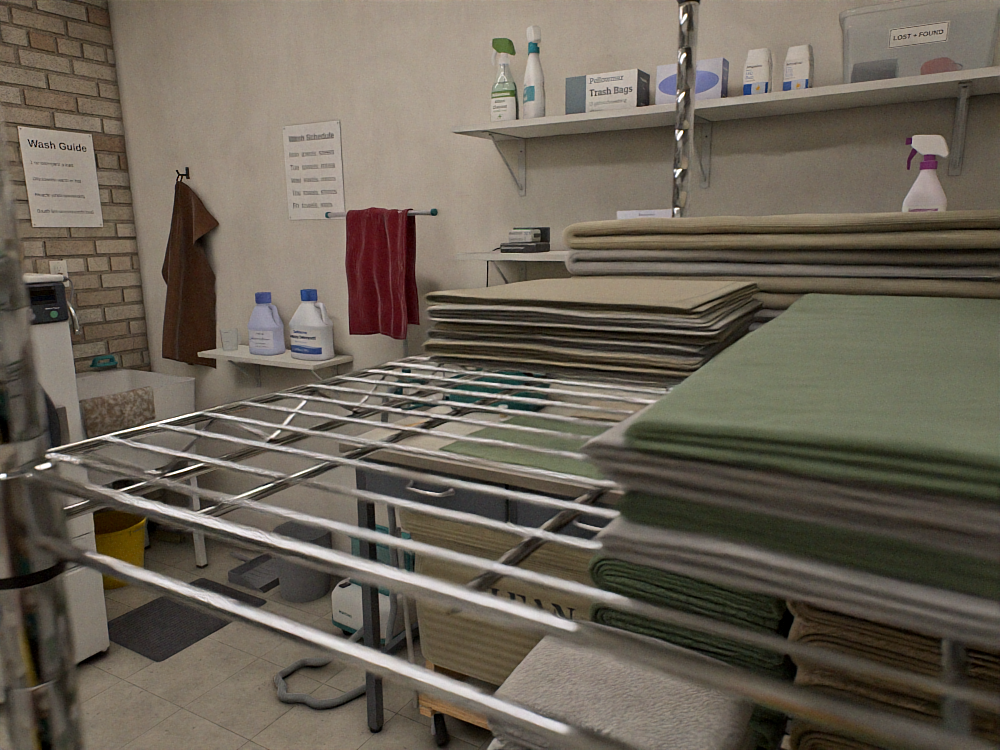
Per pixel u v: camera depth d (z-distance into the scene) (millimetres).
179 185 3209
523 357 455
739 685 148
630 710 566
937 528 166
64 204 3214
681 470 190
